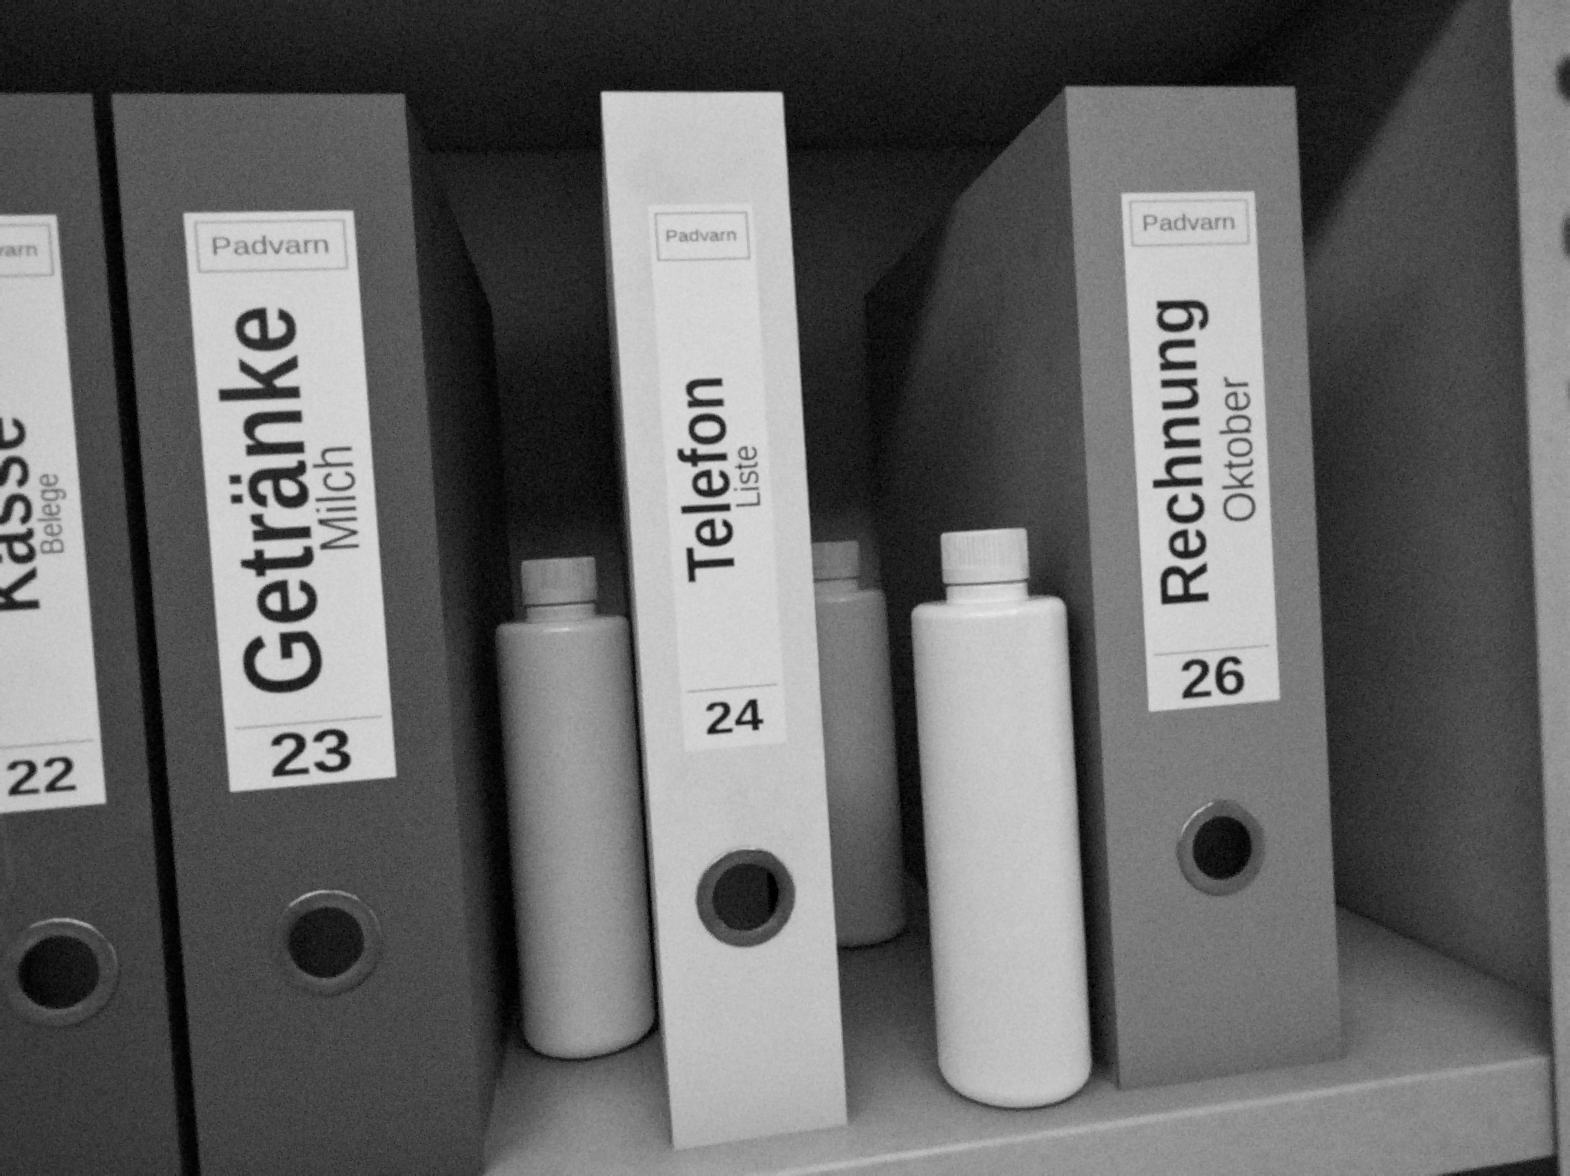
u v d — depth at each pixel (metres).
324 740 0.333
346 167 0.331
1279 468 0.374
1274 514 0.374
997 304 0.432
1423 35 0.447
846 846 0.511
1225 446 0.370
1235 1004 0.376
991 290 0.437
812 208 0.662
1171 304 0.366
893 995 0.461
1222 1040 0.375
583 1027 0.414
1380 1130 0.366
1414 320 0.462
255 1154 0.333
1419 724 0.476
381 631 0.335
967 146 0.676
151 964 0.328
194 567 0.327
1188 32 0.533
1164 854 0.370
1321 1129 0.363
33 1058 0.323
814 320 0.663
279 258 0.328
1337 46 0.497
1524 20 0.362
